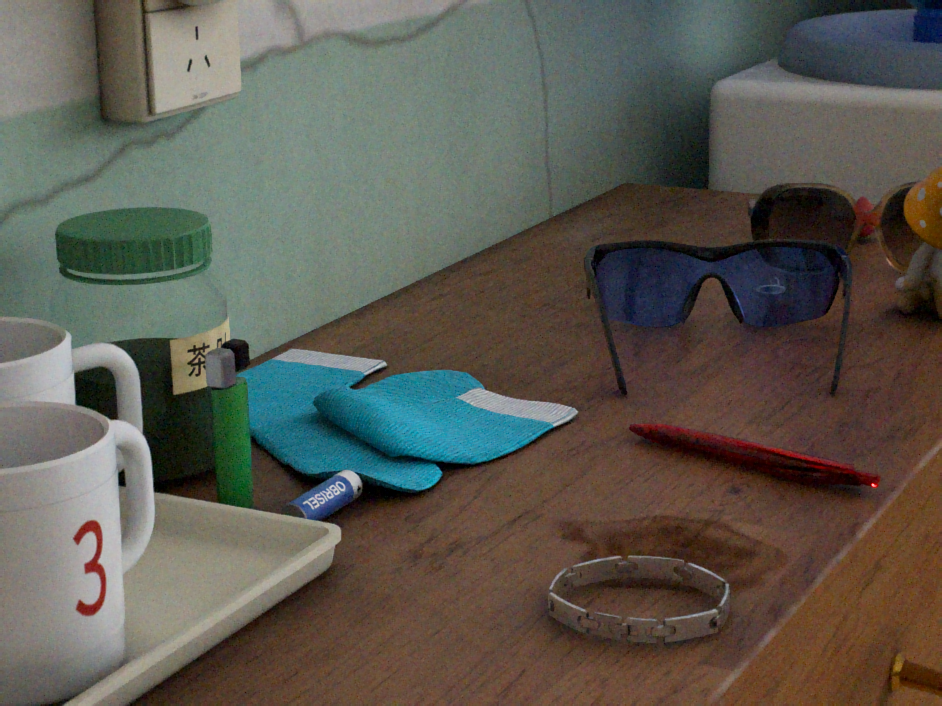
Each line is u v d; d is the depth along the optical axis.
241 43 1.120
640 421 1.037
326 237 1.224
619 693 0.737
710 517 0.905
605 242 1.420
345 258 1.247
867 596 0.951
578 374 1.118
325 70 1.201
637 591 0.827
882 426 1.022
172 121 1.071
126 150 1.038
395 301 1.276
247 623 0.799
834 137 1.567
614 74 1.582
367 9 1.236
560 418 1.033
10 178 0.960
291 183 1.182
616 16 1.573
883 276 1.313
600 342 1.178
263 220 1.160
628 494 0.935
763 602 0.813
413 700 0.735
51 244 0.993
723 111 1.604
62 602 0.715
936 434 1.008
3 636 0.710
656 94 1.664
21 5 0.953
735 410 1.052
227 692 0.744
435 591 0.831
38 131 0.974
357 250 1.259
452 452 0.976
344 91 1.223
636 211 1.514
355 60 1.231
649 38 1.637
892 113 1.541
